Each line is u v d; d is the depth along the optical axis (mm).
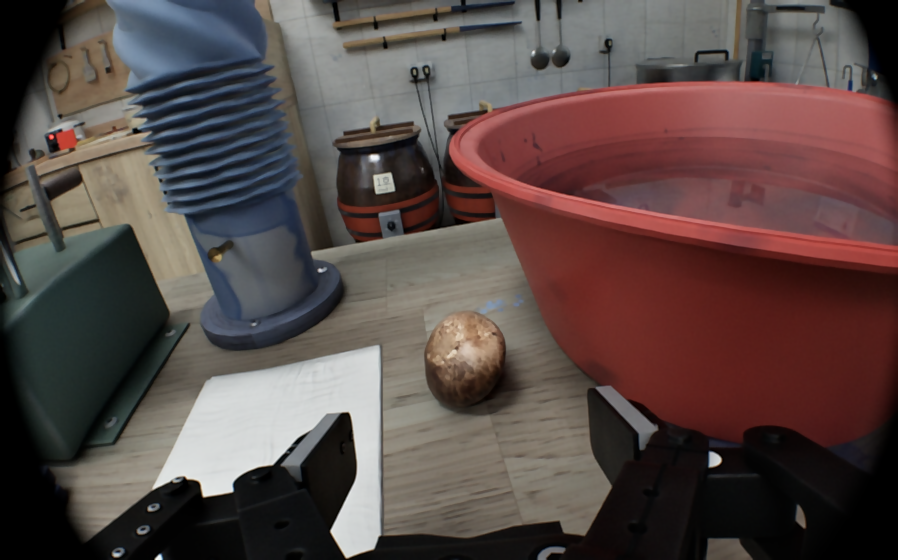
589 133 340
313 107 1977
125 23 194
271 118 250
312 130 2020
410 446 188
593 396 120
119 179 1403
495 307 280
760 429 77
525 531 63
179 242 1545
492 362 192
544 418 193
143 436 206
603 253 137
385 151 1643
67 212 1407
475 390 191
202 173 231
